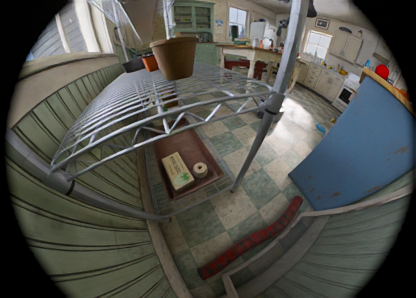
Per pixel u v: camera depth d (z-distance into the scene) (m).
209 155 0.574
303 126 1.112
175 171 0.513
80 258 0.062
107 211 0.220
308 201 0.562
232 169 0.758
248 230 0.503
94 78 0.280
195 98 1.468
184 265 0.381
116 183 0.329
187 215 0.564
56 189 0.062
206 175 0.556
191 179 0.488
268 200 0.607
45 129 0.076
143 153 0.795
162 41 0.123
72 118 0.168
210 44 2.074
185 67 0.181
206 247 0.451
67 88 0.136
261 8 1.646
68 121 0.150
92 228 0.138
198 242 0.468
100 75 0.330
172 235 0.485
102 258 0.109
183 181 0.481
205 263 0.394
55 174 0.063
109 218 0.212
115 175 0.345
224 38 2.356
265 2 1.311
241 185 0.681
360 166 0.225
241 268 0.348
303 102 1.639
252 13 1.793
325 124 1.202
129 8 0.072
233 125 1.066
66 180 0.081
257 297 0.185
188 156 0.631
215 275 0.349
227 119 1.129
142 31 0.247
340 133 0.300
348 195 0.287
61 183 0.071
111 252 0.145
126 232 0.248
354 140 0.240
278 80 0.151
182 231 0.504
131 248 0.222
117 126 0.480
